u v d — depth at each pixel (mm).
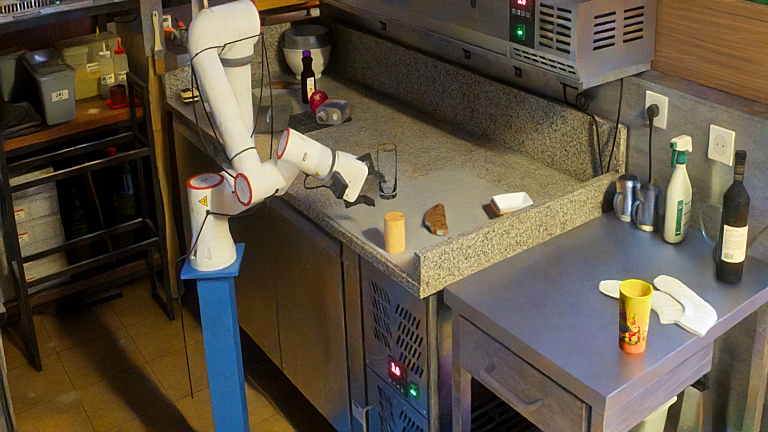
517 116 3025
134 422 3180
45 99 3527
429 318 2270
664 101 2519
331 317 2748
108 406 3261
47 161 3516
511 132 3069
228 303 2524
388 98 3649
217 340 2555
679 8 2552
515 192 2760
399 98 3617
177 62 3689
